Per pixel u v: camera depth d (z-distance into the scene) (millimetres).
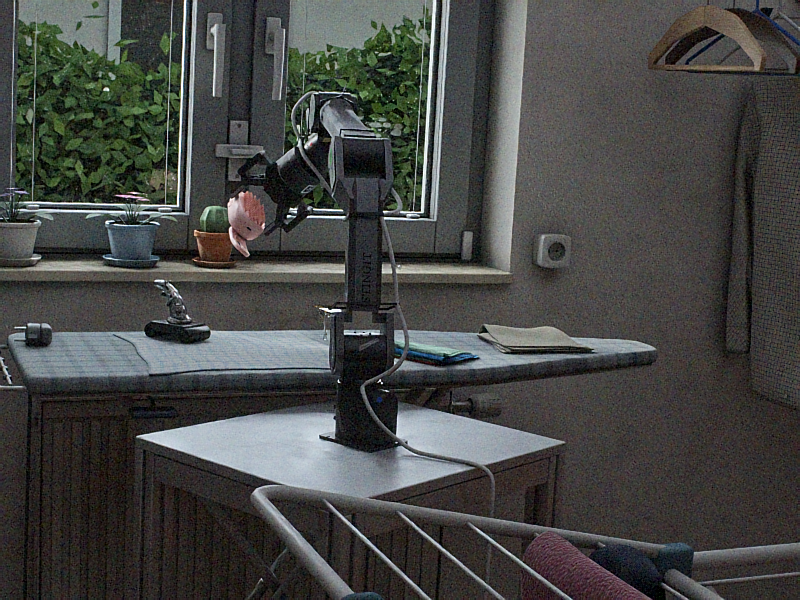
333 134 1973
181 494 2428
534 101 2661
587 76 2696
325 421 1944
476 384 2161
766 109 2760
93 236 2512
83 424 2346
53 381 1891
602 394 2828
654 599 956
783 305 2712
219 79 2493
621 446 2867
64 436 2337
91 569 2388
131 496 2394
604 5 2685
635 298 2821
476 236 2826
